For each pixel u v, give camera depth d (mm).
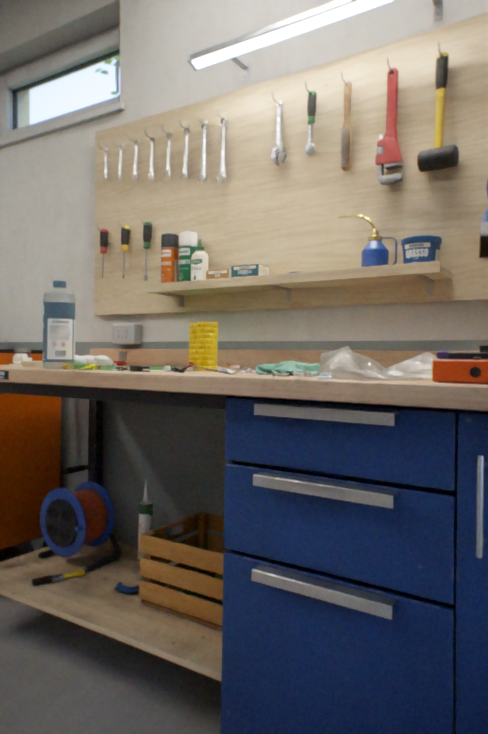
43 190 2592
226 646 1254
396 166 1629
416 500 1024
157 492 2215
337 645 1109
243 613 1229
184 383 1242
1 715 1480
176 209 2118
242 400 1230
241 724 1232
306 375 1234
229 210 1986
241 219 1958
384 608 1022
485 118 1529
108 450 2364
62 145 2519
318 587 1094
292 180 1848
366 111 1711
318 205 1797
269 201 1896
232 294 1979
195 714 1485
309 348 1851
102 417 2346
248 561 1222
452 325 1606
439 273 1481
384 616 1022
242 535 1230
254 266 1804
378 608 1028
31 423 2364
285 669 1173
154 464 2224
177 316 2161
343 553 1101
